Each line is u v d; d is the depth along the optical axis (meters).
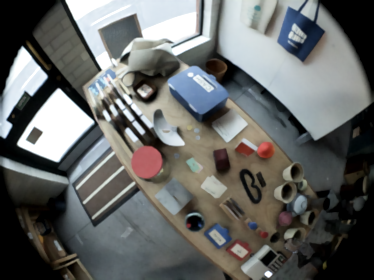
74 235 1.157
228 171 0.599
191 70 0.681
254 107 1.748
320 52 0.630
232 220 0.523
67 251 1.035
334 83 0.675
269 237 0.477
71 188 1.393
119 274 1.014
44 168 1.043
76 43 0.556
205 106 0.604
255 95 1.817
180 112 0.701
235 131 0.652
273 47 1.003
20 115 0.555
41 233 0.870
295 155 1.507
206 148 0.636
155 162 0.461
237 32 1.188
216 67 1.778
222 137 0.645
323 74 0.732
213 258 0.461
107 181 1.441
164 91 0.748
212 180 0.585
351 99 0.578
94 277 0.935
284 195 0.534
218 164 0.560
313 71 0.808
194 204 0.554
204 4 1.013
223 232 0.492
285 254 0.427
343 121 0.755
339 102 0.716
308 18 0.475
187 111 0.702
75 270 0.868
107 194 1.388
